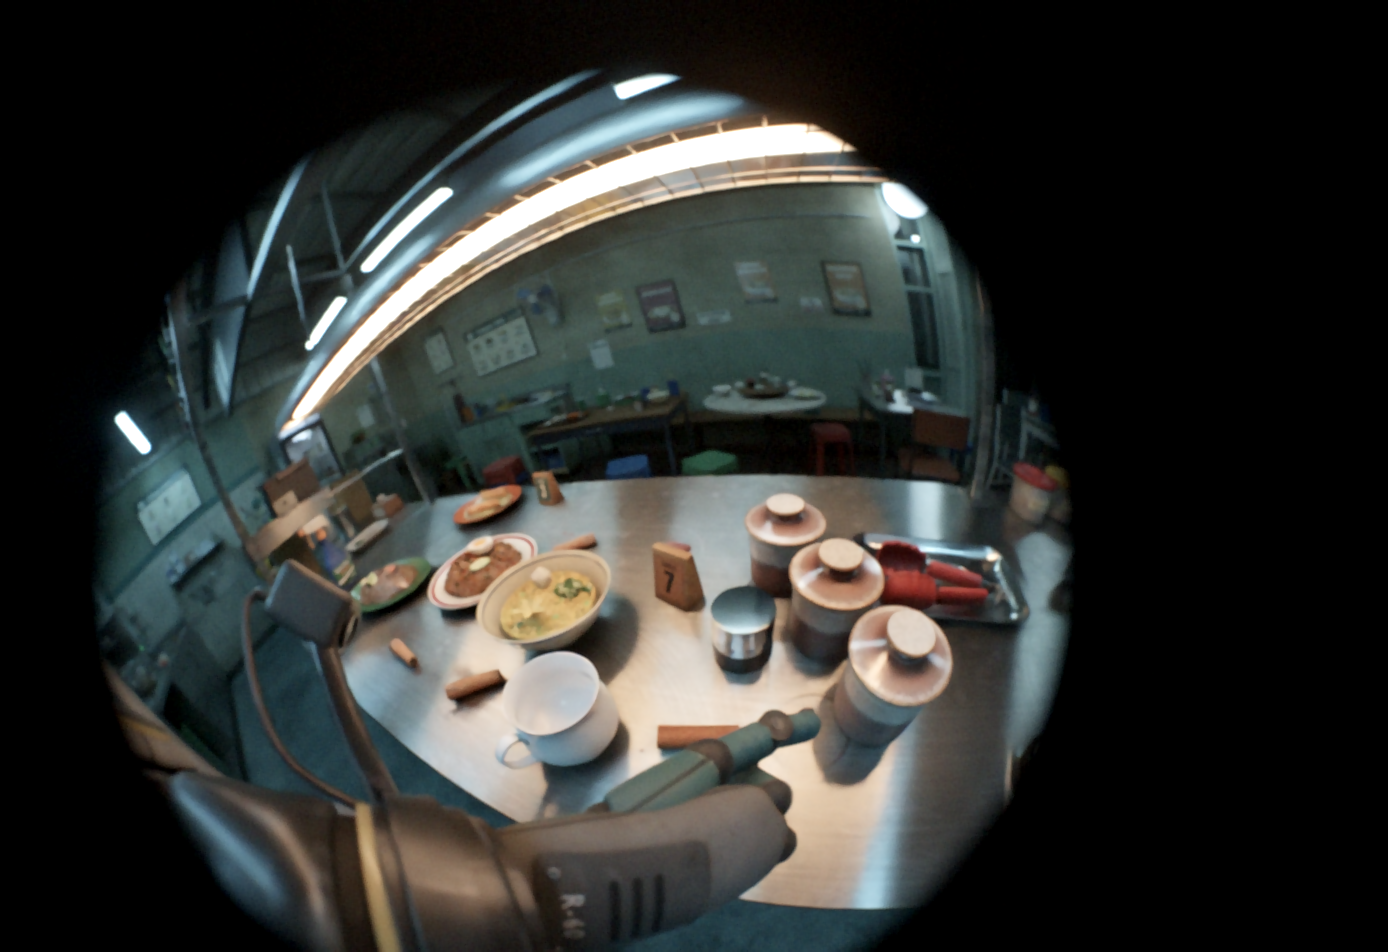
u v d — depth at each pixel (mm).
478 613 445
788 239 1588
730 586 453
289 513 774
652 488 781
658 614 454
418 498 4864
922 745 173
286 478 801
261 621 2838
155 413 1316
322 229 1357
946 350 1332
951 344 1239
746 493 645
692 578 424
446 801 1110
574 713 350
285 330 2561
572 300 2859
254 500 2577
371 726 1540
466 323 3485
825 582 279
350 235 1642
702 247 2004
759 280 1988
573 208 244
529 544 681
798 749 243
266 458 2789
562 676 352
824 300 1805
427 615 613
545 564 524
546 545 700
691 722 311
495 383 3901
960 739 149
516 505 940
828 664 300
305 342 2874
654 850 57
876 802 161
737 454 3103
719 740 96
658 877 52
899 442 2141
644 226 2056
